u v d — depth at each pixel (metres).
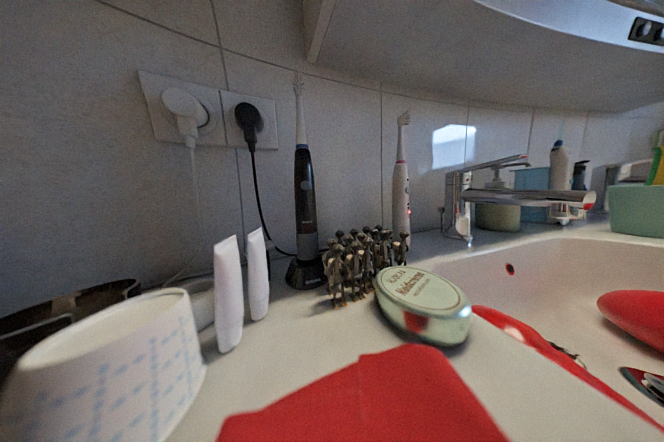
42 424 0.083
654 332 0.269
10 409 0.083
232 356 0.133
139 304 0.118
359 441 0.089
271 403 0.104
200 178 0.255
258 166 0.284
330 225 0.342
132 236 0.235
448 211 0.376
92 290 0.191
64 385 0.084
